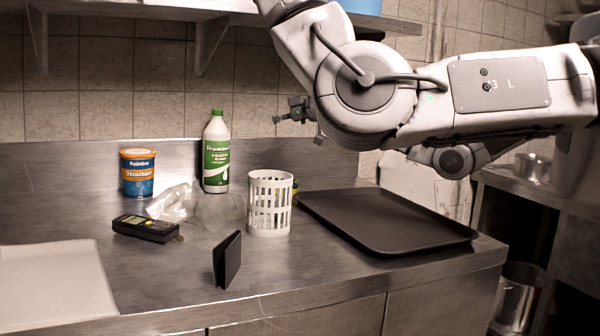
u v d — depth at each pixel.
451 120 0.386
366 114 0.381
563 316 1.922
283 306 0.755
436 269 0.911
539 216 2.254
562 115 0.380
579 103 0.376
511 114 0.384
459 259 0.939
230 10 0.950
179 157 1.307
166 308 0.664
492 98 0.387
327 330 0.819
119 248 0.861
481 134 0.412
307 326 0.794
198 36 1.255
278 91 1.414
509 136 0.424
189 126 1.311
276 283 0.777
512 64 0.391
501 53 0.395
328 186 1.450
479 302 1.022
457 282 0.961
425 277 0.902
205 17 1.105
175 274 0.778
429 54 1.651
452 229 1.100
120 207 1.100
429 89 0.392
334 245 0.966
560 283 2.111
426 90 0.391
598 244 1.383
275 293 0.741
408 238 1.024
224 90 1.332
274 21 0.428
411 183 1.686
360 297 0.831
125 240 0.903
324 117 0.395
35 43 0.936
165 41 1.220
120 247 0.866
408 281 0.881
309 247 0.946
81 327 0.603
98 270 0.753
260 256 0.884
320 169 1.538
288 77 1.416
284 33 0.415
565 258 1.507
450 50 1.694
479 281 0.999
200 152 1.333
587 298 2.024
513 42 1.852
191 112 1.303
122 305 0.658
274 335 0.766
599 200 0.544
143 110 1.239
